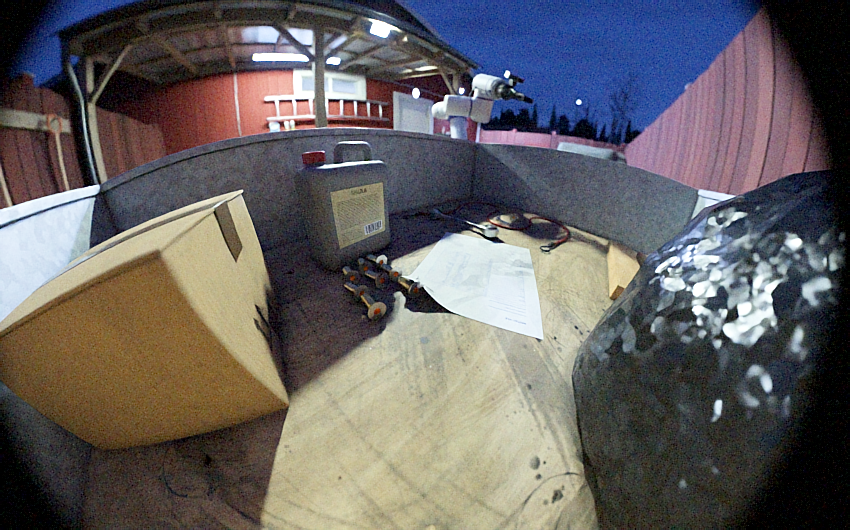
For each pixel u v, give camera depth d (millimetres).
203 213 110
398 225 623
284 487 80
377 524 66
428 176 778
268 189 420
